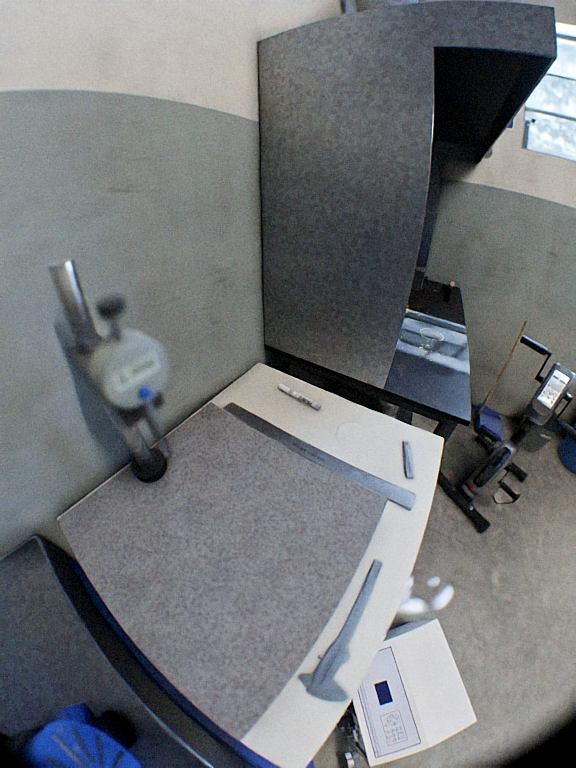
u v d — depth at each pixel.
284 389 0.701
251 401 0.679
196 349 0.595
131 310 0.427
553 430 1.055
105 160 0.299
